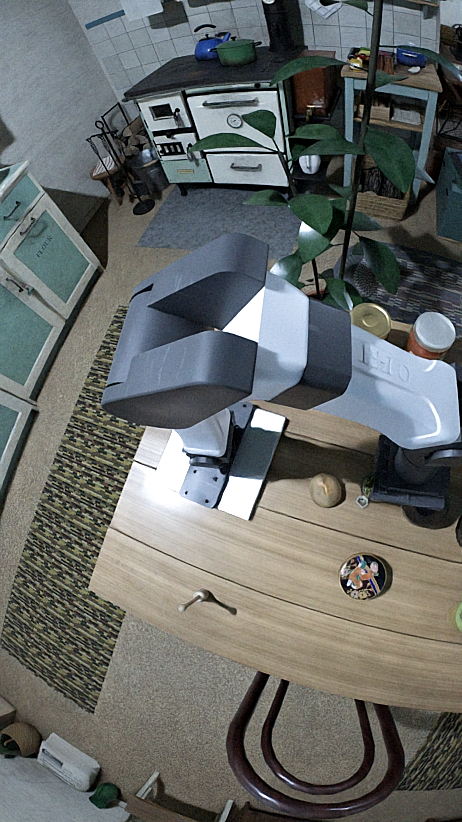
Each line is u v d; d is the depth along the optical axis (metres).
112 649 1.179
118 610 1.233
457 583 0.441
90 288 1.855
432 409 0.209
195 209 1.907
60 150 1.649
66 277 1.604
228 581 0.523
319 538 0.518
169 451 0.606
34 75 1.156
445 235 1.445
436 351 0.475
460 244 1.466
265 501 0.556
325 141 0.559
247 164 1.555
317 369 0.167
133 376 0.179
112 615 1.229
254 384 0.167
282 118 1.240
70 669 1.168
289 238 1.674
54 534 1.401
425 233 1.528
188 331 0.208
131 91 1.219
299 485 0.553
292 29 1.097
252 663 0.467
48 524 1.423
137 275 1.809
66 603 1.281
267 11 0.897
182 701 1.058
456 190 1.180
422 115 1.225
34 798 0.618
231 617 0.501
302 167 1.433
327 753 0.867
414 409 0.202
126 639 1.188
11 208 1.138
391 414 0.209
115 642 1.189
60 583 1.317
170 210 1.955
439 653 0.406
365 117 0.484
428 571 0.460
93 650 1.187
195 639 0.498
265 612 0.494
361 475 0.536
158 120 1.383
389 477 0.396
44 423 1.616
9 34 0.793
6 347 1.377
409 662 0.414
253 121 0.593
